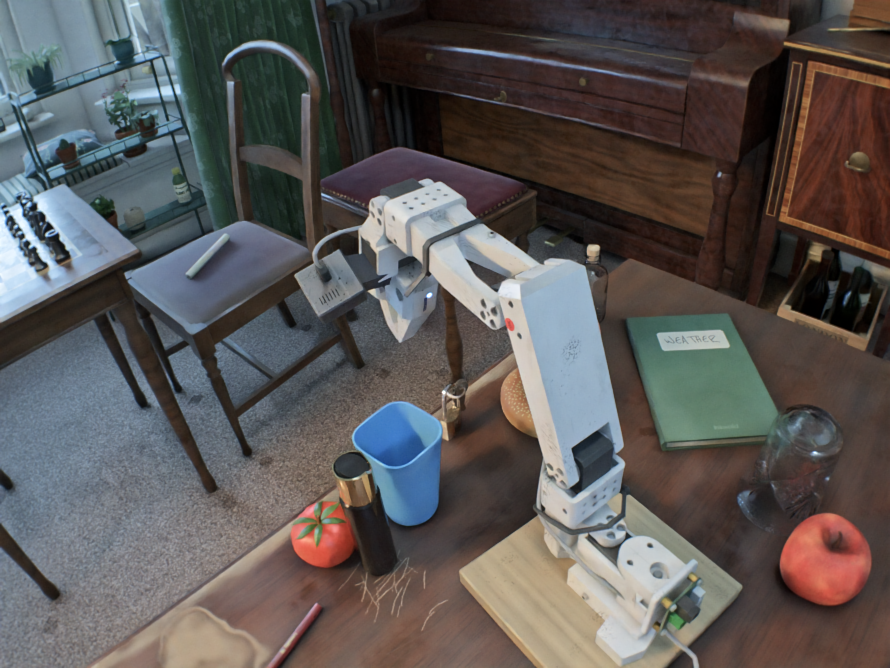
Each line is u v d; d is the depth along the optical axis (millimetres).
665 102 1459
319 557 489
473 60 1840
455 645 448
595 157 2048
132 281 1567
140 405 1790
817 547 415
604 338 729
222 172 2184
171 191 2529
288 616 476
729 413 594
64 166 1999
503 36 1879
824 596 410
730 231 1813
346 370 1865
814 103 1267
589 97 1611
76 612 1238
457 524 539
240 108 1628
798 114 1311
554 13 1848
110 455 1641
